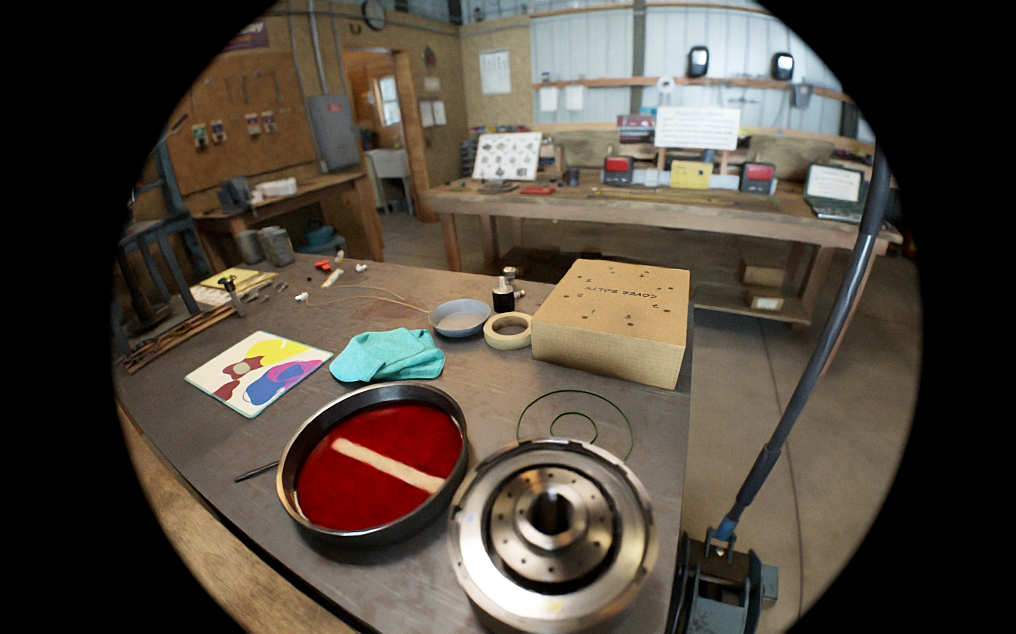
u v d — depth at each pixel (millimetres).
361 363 584
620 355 550
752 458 1368
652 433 475
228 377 626
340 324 782
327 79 2842
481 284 917
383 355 627
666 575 321
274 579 326
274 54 2326
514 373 602
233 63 2056
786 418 709
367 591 322
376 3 3019
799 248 2317
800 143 1678
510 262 2565
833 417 1493
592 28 3813
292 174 2779
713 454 1406
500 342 653
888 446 1293
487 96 4611
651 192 1745
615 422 497
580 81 4078
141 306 804
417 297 874
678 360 513
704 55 3321
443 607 309
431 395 513
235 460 464
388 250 3857
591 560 263
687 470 1355
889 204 3357
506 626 235
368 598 316
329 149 2943
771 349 1969
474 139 4923
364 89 5041
